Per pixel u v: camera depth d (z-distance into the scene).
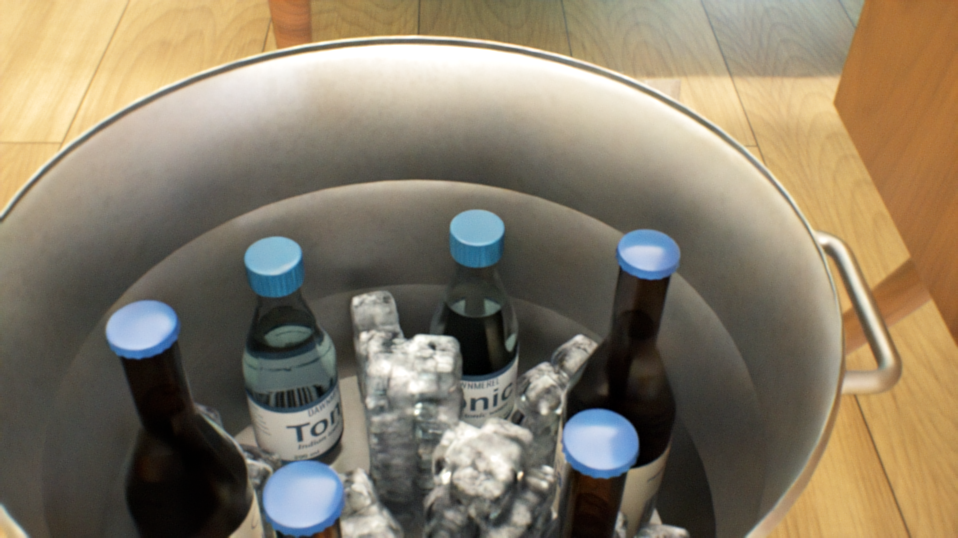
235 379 0.634
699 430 0.559
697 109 0.979
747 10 1.128
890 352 0.426
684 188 0.530
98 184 0.496
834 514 0.643
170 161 0.531
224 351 0.619
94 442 0.515
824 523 0.638
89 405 0.511
